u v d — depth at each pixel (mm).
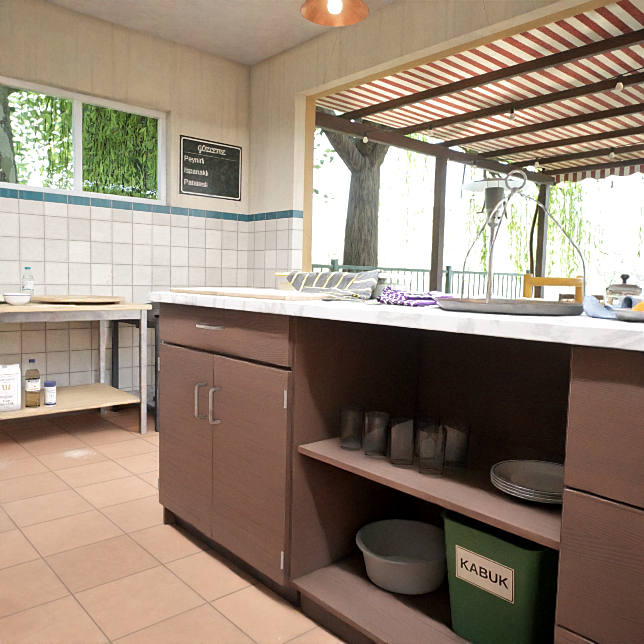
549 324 1020
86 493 2596
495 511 1225
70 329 3951
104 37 3951
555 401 1642
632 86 4527
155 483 2742
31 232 3742
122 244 4144
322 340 1698
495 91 4701
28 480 2739
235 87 4657
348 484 1818
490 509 1235
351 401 1798
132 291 4220
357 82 4030
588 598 1015
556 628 1062
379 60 3680
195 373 2025
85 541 2133
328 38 4024
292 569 1690
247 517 1812
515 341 1729
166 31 4101
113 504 2481
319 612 1659
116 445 3330
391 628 1468
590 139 5926
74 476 2808
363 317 1361
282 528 1677
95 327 4062
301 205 4432
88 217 3973
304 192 4441
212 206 4602
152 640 1567
